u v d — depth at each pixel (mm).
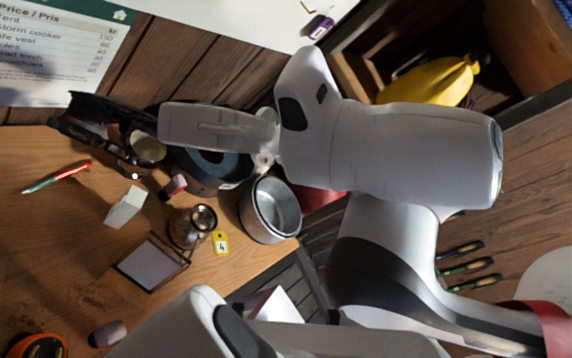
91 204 568
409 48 1214
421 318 260
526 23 692
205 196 752
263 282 2014
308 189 960
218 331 98
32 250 477
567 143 1462
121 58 538
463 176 229
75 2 392
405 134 240
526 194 1586
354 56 957
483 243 1708
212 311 105
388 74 1230
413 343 200
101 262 538
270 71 845
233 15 530
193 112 253
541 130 1506
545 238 1580
